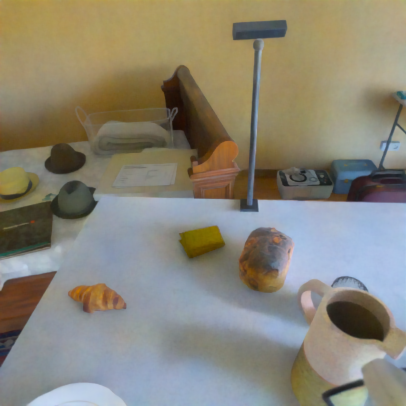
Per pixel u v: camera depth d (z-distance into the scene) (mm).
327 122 2478
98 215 1067
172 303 780
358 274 825
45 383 643
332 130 2515
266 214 1033
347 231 954
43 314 771
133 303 785
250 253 781
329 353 473
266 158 2712
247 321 733
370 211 1022
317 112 2435
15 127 2701
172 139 2029
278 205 1067
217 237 900
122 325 739
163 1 2060
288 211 1040
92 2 2092
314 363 513
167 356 676
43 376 654
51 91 2484
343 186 2511
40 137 2744
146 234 982
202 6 2061
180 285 822
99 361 674
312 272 837
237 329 718
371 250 889
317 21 2067
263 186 2693
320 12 2035
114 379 644
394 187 1713
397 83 2265
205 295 794
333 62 2211
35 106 2571
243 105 2443
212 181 1298
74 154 1928
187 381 634
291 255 802
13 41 2277
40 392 630
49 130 2696
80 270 878
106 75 2378
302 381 561
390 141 2445
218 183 1307
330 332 457
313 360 514
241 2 2032
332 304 528
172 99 2191
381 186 1728
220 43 2188
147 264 884
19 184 1688
